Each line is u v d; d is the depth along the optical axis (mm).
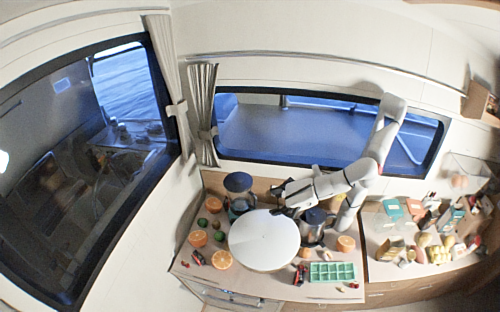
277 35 643
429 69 520
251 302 893
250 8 597
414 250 734
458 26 309
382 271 736
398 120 543
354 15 517
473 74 411
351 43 587
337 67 659
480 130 527
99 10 333
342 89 705
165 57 643
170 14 648
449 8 220
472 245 552
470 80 435
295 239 754
